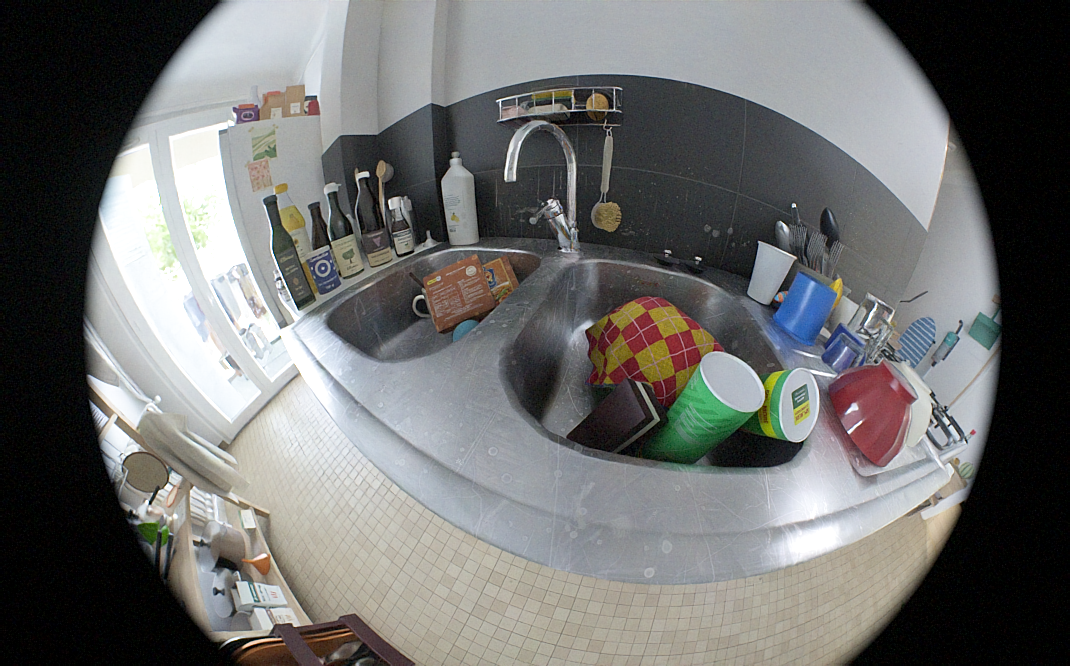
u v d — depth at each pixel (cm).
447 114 39.8
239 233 23.8
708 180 32.2
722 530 5.6
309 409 85.4
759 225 31.6
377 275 38.5
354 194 45.3
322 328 21.6
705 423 12.5
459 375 16.2
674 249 44.9
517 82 31.7
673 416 16.5
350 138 34.2
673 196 38.0
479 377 16.1
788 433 8.7
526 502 8.7
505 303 25.9
